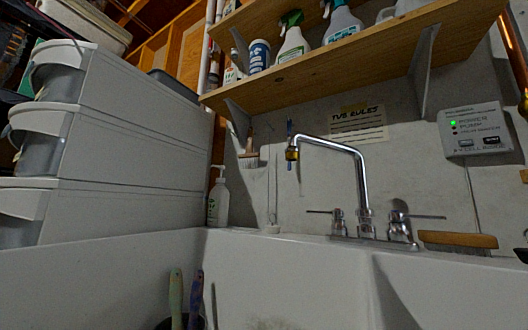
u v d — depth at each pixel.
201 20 1.298
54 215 0.328
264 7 0.587
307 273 0.339
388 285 0.278
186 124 0.604
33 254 0.262
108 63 0.422
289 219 0.546
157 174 0.502
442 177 0.392
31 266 0.259
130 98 0.458
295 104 0.616
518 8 0.387
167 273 0.429
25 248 0.257
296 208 0.542
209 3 0.987
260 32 0.673
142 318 0.371
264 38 0.697
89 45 0.402
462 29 0.344
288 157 0.316
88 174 0.374
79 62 0.385
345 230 0.360
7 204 0.315
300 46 0.511
